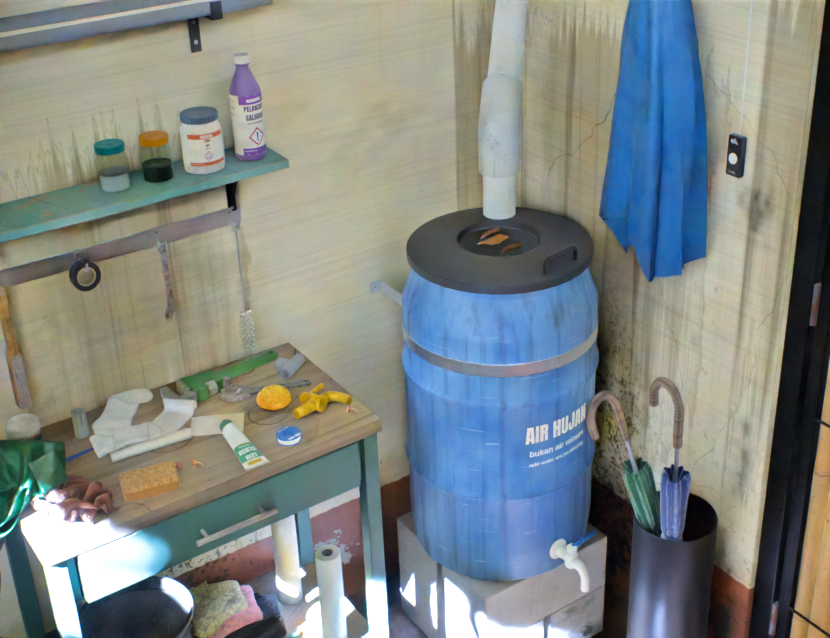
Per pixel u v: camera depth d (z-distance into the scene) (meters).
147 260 2.561
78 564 2.276
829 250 2.374
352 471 2.533
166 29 2.399
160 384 2.694
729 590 2.894
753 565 2.800
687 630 2.824
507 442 2.668
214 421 2.534
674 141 2.477
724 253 2.584
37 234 2.394
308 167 2.719
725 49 2.418
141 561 2.289
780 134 2.361
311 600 2.958
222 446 2.451
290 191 2.714
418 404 2.750
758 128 2.404
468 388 2.618
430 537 2.896
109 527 2.221
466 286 2.524
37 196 2.354
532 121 3.023
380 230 2.909
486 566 2.837
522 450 2.682
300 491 2.466
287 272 2.790
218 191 2.603
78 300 2.499
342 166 2.774
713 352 2.702
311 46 2.611
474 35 2.864
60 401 2.560
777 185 2.404
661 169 2.546
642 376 2.942
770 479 2.685
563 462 2.752
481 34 2.876
